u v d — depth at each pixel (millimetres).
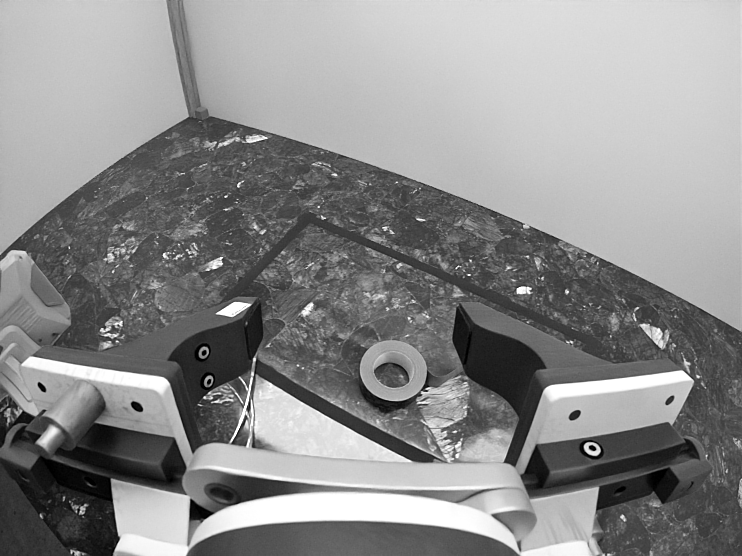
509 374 111
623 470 63
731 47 295
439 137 663
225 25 682
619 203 564
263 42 678
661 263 587
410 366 462
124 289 528
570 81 475
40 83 492
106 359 68
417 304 555
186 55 779
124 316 496
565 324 547
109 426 65
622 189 544
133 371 65
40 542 683
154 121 816
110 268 553
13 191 534
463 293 575
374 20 552
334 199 702
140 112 763
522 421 76
